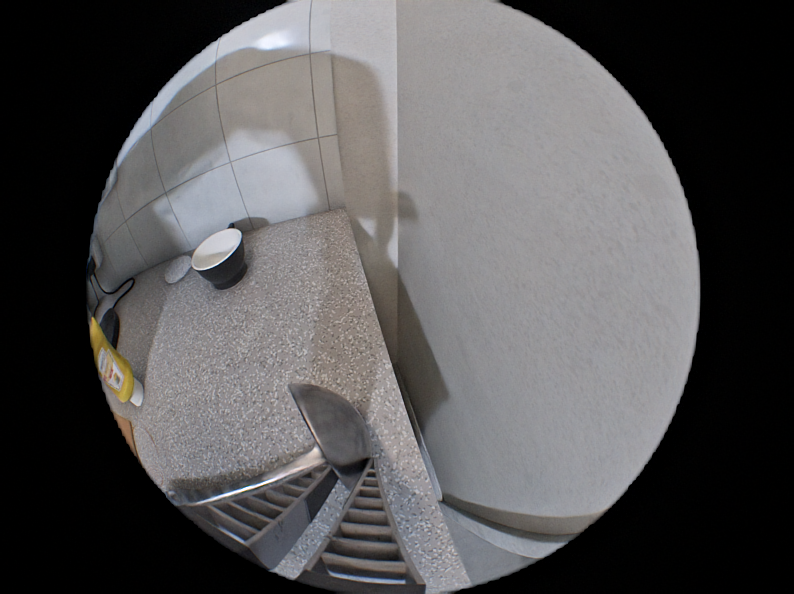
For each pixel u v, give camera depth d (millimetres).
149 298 308
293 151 340
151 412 179
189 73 139
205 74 168
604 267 99
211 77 181
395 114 346
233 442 185
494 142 161
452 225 275
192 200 325
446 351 388
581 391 124
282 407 217
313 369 246
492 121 153
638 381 76
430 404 573
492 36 97
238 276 323
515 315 194
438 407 503
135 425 150
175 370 228
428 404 596
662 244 57
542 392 167
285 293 313
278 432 199
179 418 188
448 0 92
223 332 272
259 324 281
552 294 146
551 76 80
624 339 89
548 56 69
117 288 320
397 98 323
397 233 537
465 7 87
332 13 170
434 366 473
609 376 100
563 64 64
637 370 78
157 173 250
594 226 100
